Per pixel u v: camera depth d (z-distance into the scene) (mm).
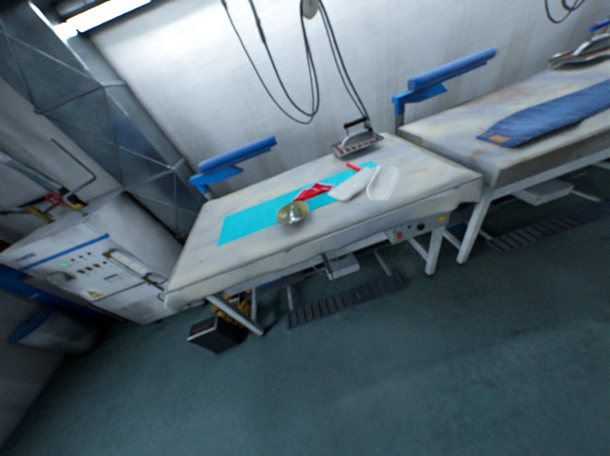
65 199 1105
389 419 948
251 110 1394
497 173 810
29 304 1663
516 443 794
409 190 841
